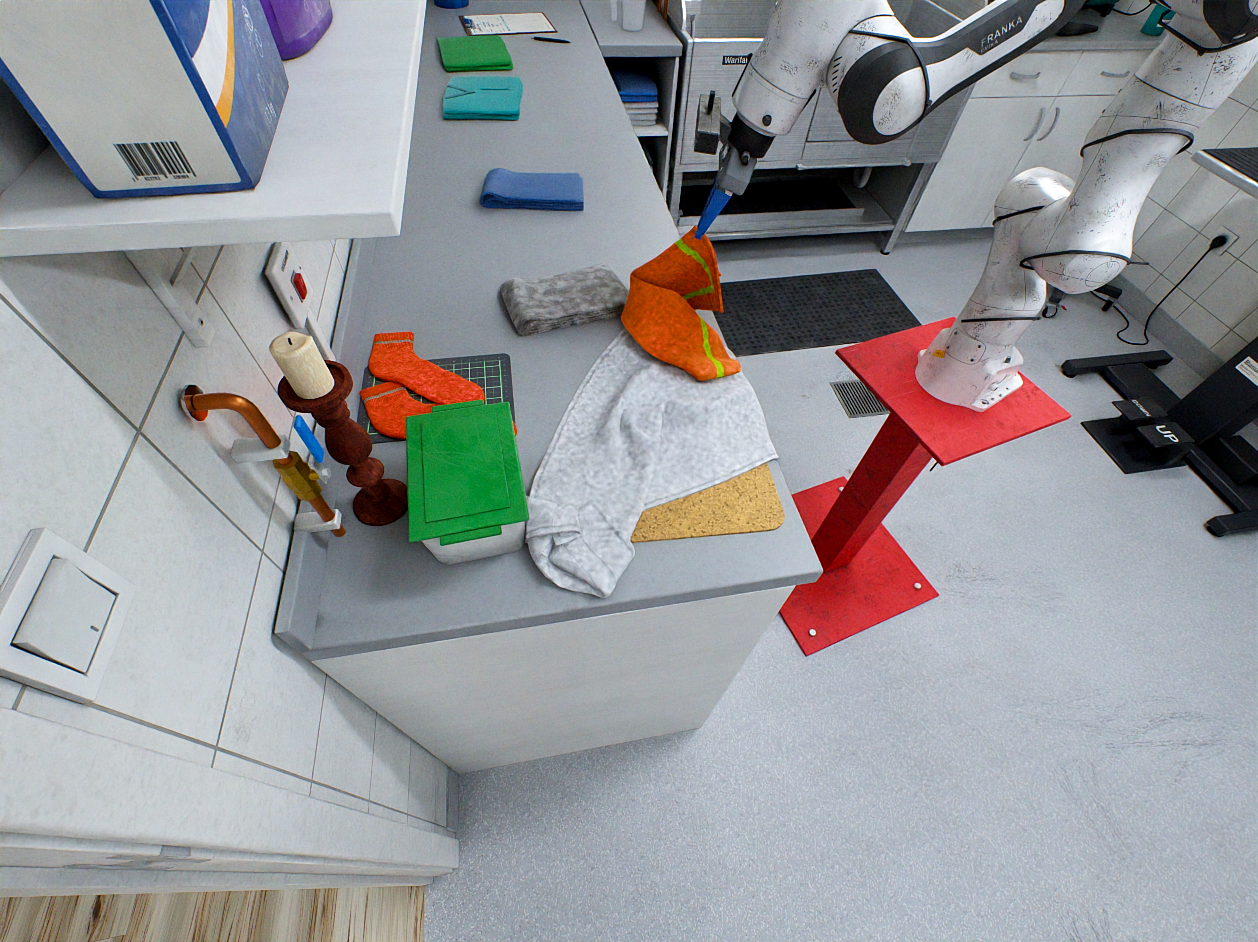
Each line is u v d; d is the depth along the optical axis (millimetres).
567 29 2005
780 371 2295
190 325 506
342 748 740
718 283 902
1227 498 2002
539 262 1124
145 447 445
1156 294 2539
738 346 2370
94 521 387
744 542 753
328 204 355
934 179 2609
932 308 2608
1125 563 1817
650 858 1278
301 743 634
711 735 1443
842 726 1471
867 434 2106
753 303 2557
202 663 482
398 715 896
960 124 2419
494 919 1200
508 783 1355
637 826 1314
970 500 1941
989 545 1834
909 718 1492
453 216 1212
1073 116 2485
